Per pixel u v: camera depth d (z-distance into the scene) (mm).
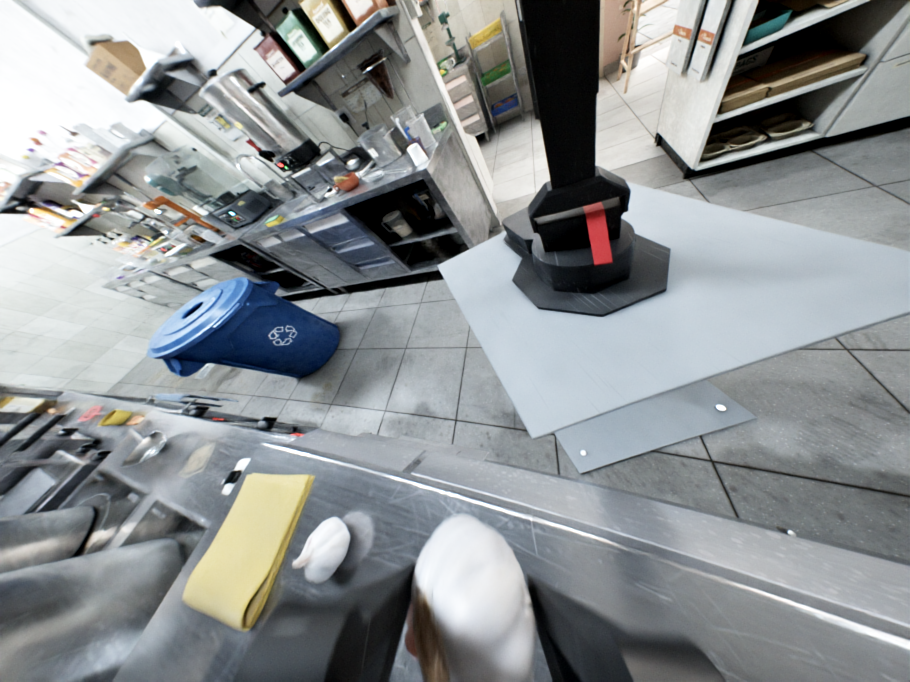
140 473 704
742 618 185
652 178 1565
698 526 260
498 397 1080
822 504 634
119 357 3041
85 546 609
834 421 702
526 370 334
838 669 166
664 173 1551
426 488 308
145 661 324
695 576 201
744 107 1133
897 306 241
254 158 1573
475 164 1573
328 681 59
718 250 335
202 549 383
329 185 1577
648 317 315
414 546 279
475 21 2738
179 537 520
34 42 1342
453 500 289
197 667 298
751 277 300
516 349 359
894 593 205
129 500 647
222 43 1208
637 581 209
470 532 109
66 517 633
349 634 67
